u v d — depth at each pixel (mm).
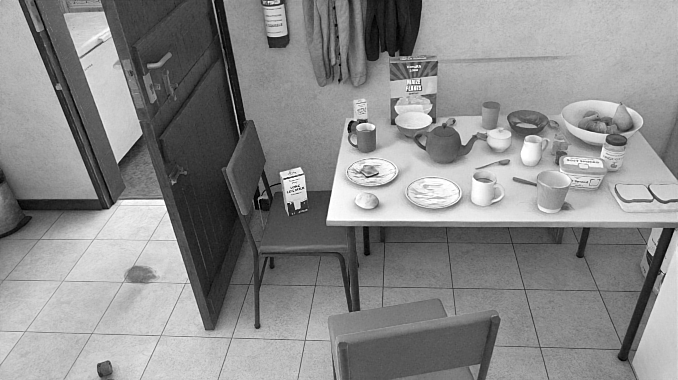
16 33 2616
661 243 1756
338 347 1211
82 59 3198
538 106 2583
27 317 2504
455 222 1708
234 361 2214
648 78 2455
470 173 1929
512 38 2407
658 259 1789
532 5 2318
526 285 2463
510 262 2597
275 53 2552
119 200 3287
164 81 1877
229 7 2445
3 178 2969
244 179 2005
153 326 2405
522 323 2279
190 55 2140
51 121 2892
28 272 2775
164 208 3182
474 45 2442
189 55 2129
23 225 3059
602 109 2133
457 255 2665
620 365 2075
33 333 2418
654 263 1806
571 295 2393
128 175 3532
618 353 2108
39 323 2467
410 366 1330
